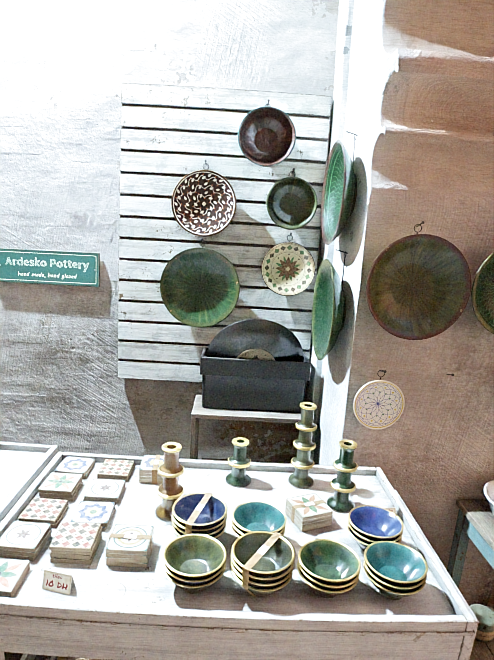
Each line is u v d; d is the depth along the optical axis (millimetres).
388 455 1554
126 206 1874
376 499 1339
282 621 858
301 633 860
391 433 1538
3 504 1224
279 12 1772
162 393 2083
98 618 852
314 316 1812
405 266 1411
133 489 1318
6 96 1825
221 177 1825
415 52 1155
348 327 1540
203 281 1926
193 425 1818
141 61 1808
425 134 1252
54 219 1926
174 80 1824
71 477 1297
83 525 1069
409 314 1433
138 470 1427
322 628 863
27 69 1808
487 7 1265
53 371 2057
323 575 956
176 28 1783
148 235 1899
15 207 1914
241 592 949
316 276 1943
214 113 1807
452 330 1472
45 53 1796
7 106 1833
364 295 1451
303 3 1769
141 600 909
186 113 1806
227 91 1791
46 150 1872
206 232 1871
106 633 859
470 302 1455
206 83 1827
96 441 2127
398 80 1230
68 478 1291
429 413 1527
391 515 1131
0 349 2033
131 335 1982
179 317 1923
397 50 1157
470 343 1480
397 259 1393
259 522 1130
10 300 1990
